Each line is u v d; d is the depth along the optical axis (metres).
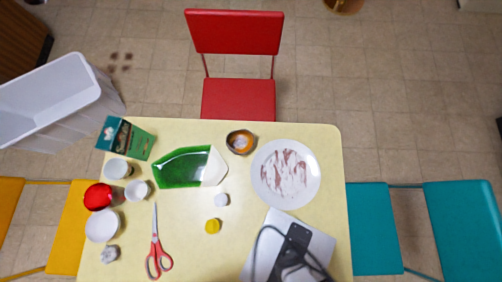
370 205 0.870
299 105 1.507
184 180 0.609
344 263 0.571
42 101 1.382
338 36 1.684
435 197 0.677
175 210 0.597
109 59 1.571
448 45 1.687
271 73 0.995
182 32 1.656
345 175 1.376
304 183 0.621
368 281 1.210
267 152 0.635
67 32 1.628
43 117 1.427
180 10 1.715
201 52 0.842
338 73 1.589
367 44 1.669
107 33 1.635
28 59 1.418
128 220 0.587
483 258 0.549
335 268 0.567
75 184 0.863
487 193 0.547
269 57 1.612
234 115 0.965
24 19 1.384
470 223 0.580
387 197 0.881
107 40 1.617
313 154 0.634
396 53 1.653
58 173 1.332
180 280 0.550
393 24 1.731
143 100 1.486
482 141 1.466
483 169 1.411
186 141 0.654
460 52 1.671
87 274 0.548
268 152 0.635
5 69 1.289
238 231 0.586
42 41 1.506
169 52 1.602
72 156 1.364
